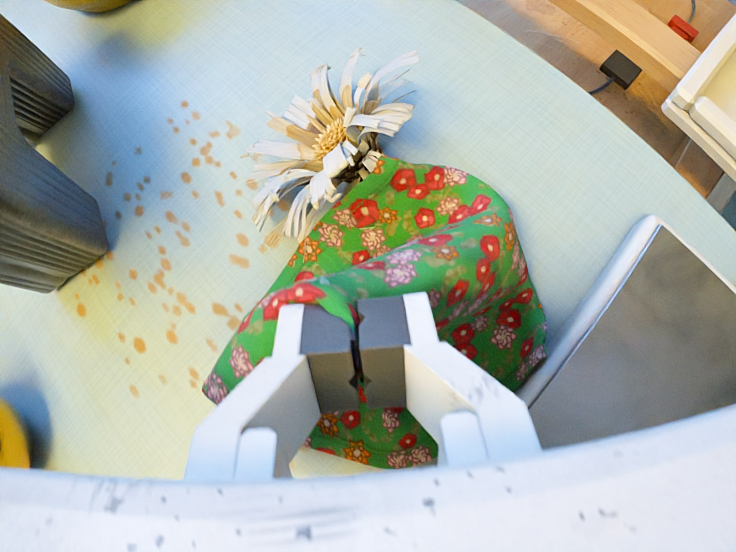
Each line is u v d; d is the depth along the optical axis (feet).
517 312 0.617
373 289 0.338
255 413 0.233
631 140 0.660
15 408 0.635
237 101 0.747
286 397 0.259
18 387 0.693
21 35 0.644
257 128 0.731
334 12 0.766
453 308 0.408
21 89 0.636
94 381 0.677
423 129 0.699
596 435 0.511
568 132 0.674
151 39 0.809
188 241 0.705
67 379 0.684
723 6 1.321
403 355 0.277
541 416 0.524
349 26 0.755
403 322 0.288
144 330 0.684
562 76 0.694
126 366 0.676
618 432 0.508
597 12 0.722
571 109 0.681
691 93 0.584
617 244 0.632
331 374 0.283
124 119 0.773
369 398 0.300
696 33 1.273
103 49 0.824
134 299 0.696
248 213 0.702
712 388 0.501
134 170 0.745
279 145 0.651
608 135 0.666
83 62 0.825
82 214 0.649
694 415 0.498
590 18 0.745
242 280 0.682
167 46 0.798
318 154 0.586
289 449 0.274
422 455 0.600
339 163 0.486
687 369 0.511
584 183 0.655
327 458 0.618
